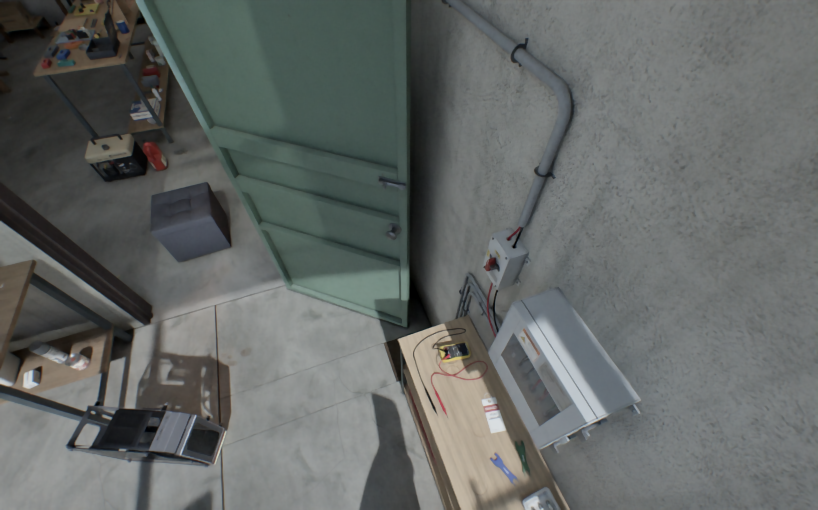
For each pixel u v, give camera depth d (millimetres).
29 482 1901
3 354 1472
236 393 2186
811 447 464
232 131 1531
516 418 1360
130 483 1899
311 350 2353
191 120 3995
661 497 759
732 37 422
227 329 2444
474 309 1543
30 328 2126
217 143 1597
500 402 1395
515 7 764
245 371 2267
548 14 682
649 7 502
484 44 913
